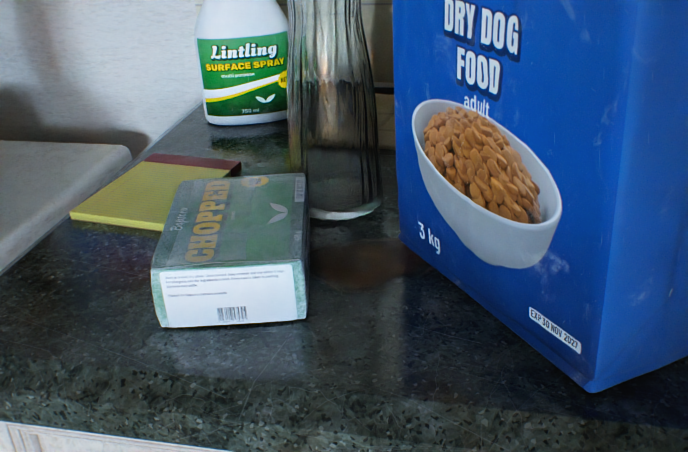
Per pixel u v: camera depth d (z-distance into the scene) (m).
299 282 0.543
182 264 0.540
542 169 0.446
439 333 0.537
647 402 0.466
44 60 1.108
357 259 0.626
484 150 0.491
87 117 1.135
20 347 0.551
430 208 0.580
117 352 0.539
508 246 0.498
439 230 0.577
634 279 0.435
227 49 0.871
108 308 0.588
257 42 0.871
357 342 0.534
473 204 0.522
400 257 0.625
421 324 0.548
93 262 0.651
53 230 0.707
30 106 1.149
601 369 0.460
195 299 0.547
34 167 1.001
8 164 1.015
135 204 0.726
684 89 0.391
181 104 1.091
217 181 0.659
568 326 0.467
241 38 0.867
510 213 0.485
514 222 0.485
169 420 0.505
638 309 0.449
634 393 0.473
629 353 0.463
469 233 0.539
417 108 0.556
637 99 0.382
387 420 0.476
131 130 1.129
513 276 0.505
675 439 0.443
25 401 0.528
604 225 0.416
